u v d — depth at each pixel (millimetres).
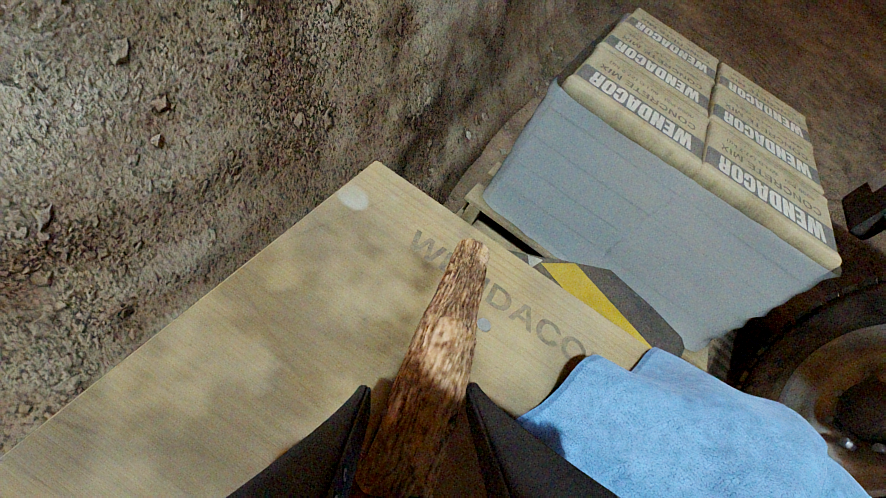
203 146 698
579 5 2819
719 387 245
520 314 283
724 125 1292
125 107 589
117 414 173
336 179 1005
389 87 1097
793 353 1298
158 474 167
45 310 580
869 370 1124
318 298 236
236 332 210
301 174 912
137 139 609
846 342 1189
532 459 106
